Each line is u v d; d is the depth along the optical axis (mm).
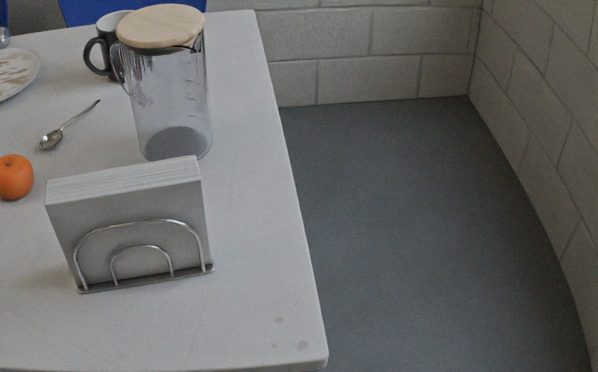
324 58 1930
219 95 837
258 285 564
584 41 1147
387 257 1483
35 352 506
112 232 527
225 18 1041
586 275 1185
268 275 574
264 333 518
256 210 649
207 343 513
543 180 1488
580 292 1209
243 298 553
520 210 1564
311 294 550
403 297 1372
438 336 1262
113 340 518
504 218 1547
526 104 1570
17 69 938
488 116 1877
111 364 496
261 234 619
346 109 2028
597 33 1062
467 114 1967
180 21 625
